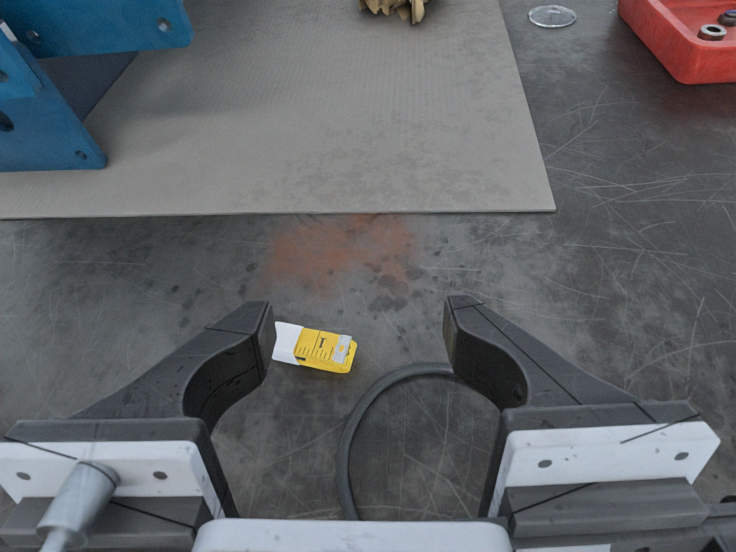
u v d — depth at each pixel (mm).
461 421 272
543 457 81
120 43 362
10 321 350
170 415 100
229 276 358
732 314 299
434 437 268
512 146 422
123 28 351
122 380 309
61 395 306
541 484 86
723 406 262
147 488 84
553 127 440
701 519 81
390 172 413
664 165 394
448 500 246
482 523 69
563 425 84
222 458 271
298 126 472
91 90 479
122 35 356
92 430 85
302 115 484
